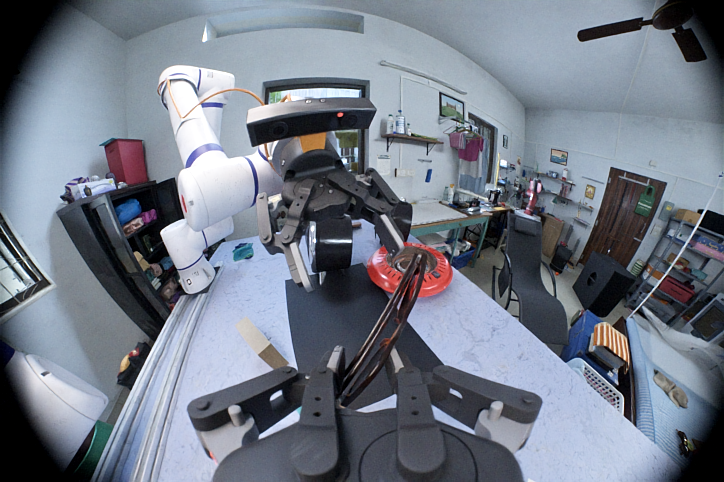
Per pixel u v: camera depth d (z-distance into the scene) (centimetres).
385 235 16.0
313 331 43.3
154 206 63.6
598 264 78.9
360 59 99.7
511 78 126.8
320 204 15.1
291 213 13.3
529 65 79.5
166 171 68.4
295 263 12.2
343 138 261.0
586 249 141.9
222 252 77.9
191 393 12.7
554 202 193.8
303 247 88.7
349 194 16.2
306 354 35.7
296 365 32.1
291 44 70.4
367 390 27.8
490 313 46.3
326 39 78.1
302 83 104.8
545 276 160.8
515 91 157.3
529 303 84.5
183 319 31.1
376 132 141.7
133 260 31.0
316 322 46.6
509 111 187.0
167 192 75.8
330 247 56.3
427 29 86.2
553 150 176.9
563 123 133.2
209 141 16.5
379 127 140.3
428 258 70.3
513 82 134.4
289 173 16.3
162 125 48.4
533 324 71.2
